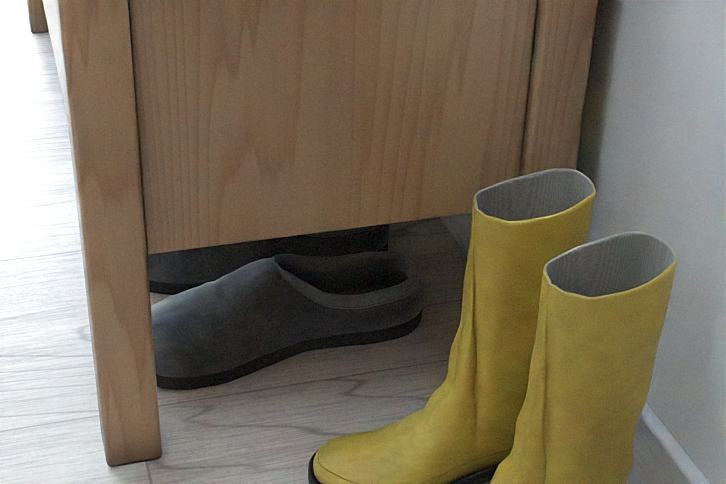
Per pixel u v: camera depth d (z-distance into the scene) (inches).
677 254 31.01
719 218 28.91
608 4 32.87
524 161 33.61
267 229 32.51
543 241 30.22
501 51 31.82
